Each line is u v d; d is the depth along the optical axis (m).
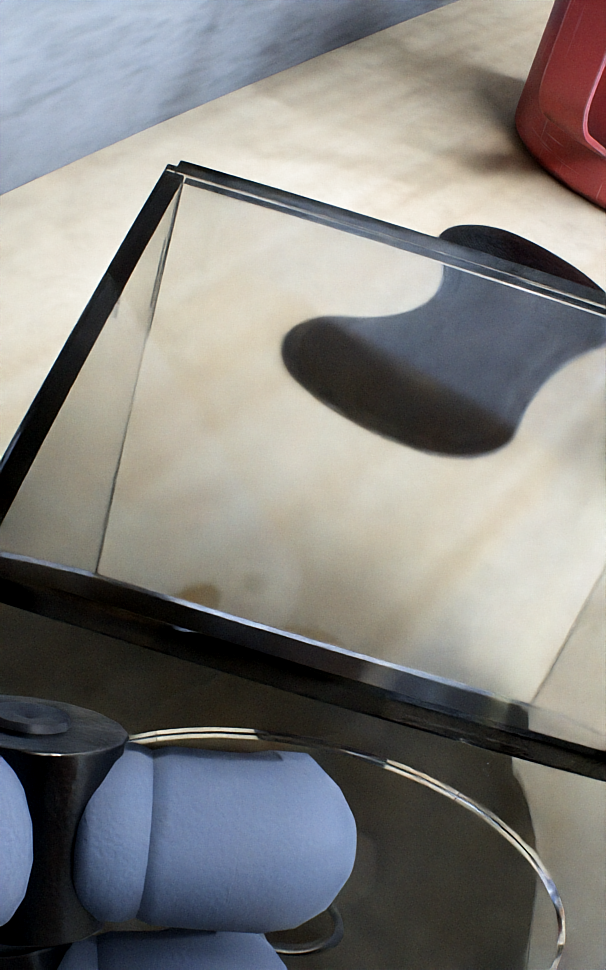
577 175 0.369
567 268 0.332
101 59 0.309
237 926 0.079
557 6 0.367
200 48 0.343
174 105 0.348
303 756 0.083
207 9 0.335
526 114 0.383
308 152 0.353
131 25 0.311
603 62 0.323
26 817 0.073
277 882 0.078
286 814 0.078
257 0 0.354
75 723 0.081
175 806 0.077
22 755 0.074
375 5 0.416
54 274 0.287
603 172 0.364
